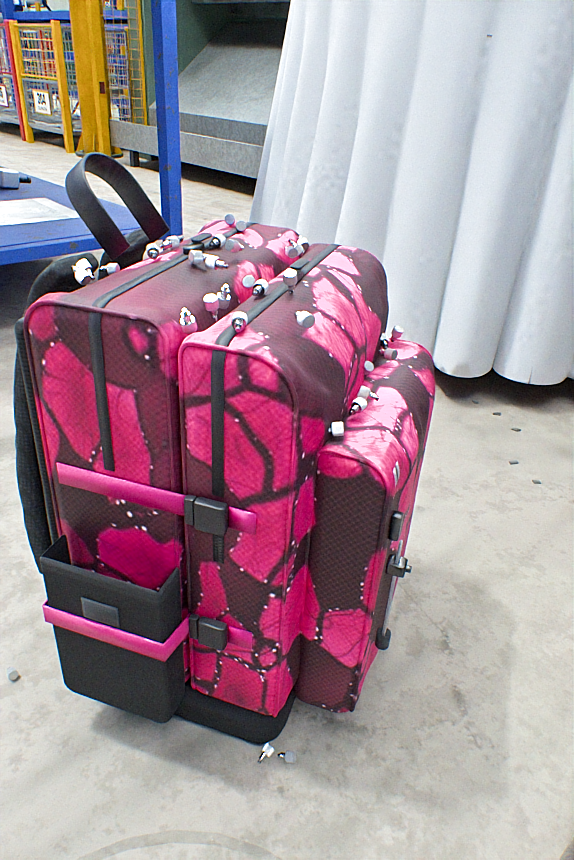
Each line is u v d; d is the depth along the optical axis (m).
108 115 3.899
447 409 1.253
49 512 0.571
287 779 0.589
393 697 0.672
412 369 0.609
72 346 0.450
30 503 0.612
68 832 0.540
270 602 0.509
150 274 0.490
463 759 0.616
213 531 0.477
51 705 0.643
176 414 0.460
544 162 1.093
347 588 0.515
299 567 0.514
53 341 0.454
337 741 0.625
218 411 0.434
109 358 0.444
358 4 1.162
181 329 0.441
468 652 0.730
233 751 0.611
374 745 0.624
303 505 0.477
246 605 0.520
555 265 1.133
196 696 0.612
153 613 0.503
